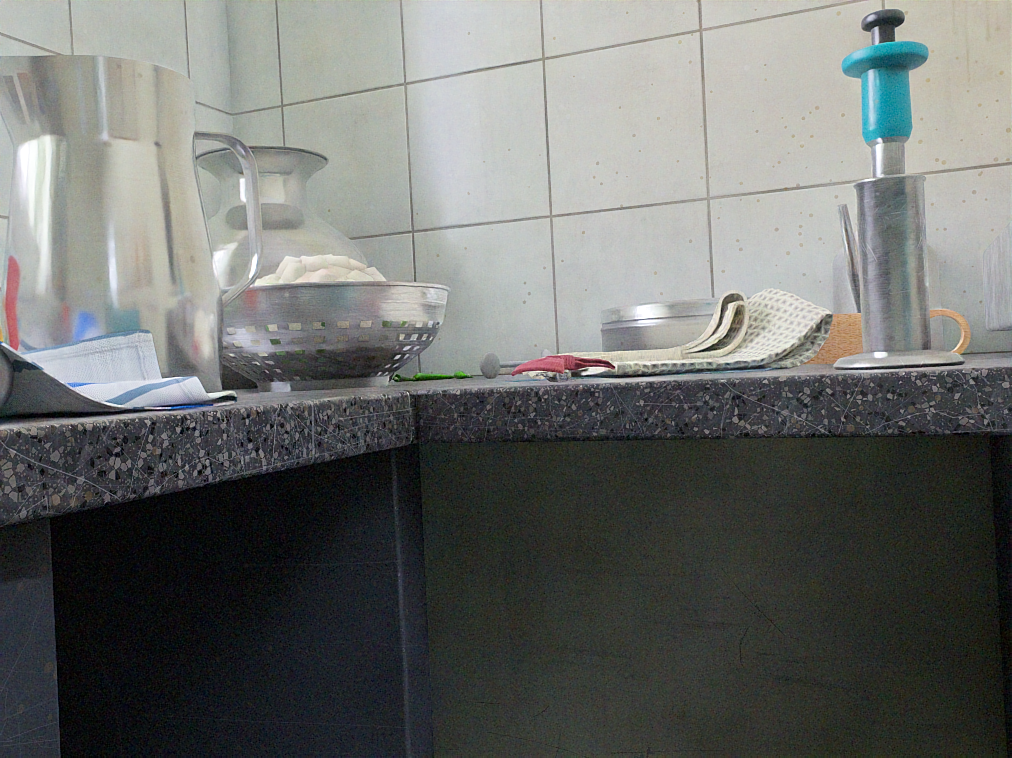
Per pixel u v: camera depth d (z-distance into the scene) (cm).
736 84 112.2
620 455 119.3
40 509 35.5
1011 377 49.2
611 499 119.9
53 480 36.1
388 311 76.7
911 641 107.0
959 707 105.3
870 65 57.8
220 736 73.4
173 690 75.0
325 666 69.6
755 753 113.9
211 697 73.6
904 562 107.0
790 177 110.1
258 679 71.9
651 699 118.6
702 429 55.4
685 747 117.1
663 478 117.3
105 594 77.5
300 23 135.1
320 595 69.6
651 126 116.2
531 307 122.8
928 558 106.1
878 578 108.1
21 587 38.4
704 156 113.8
